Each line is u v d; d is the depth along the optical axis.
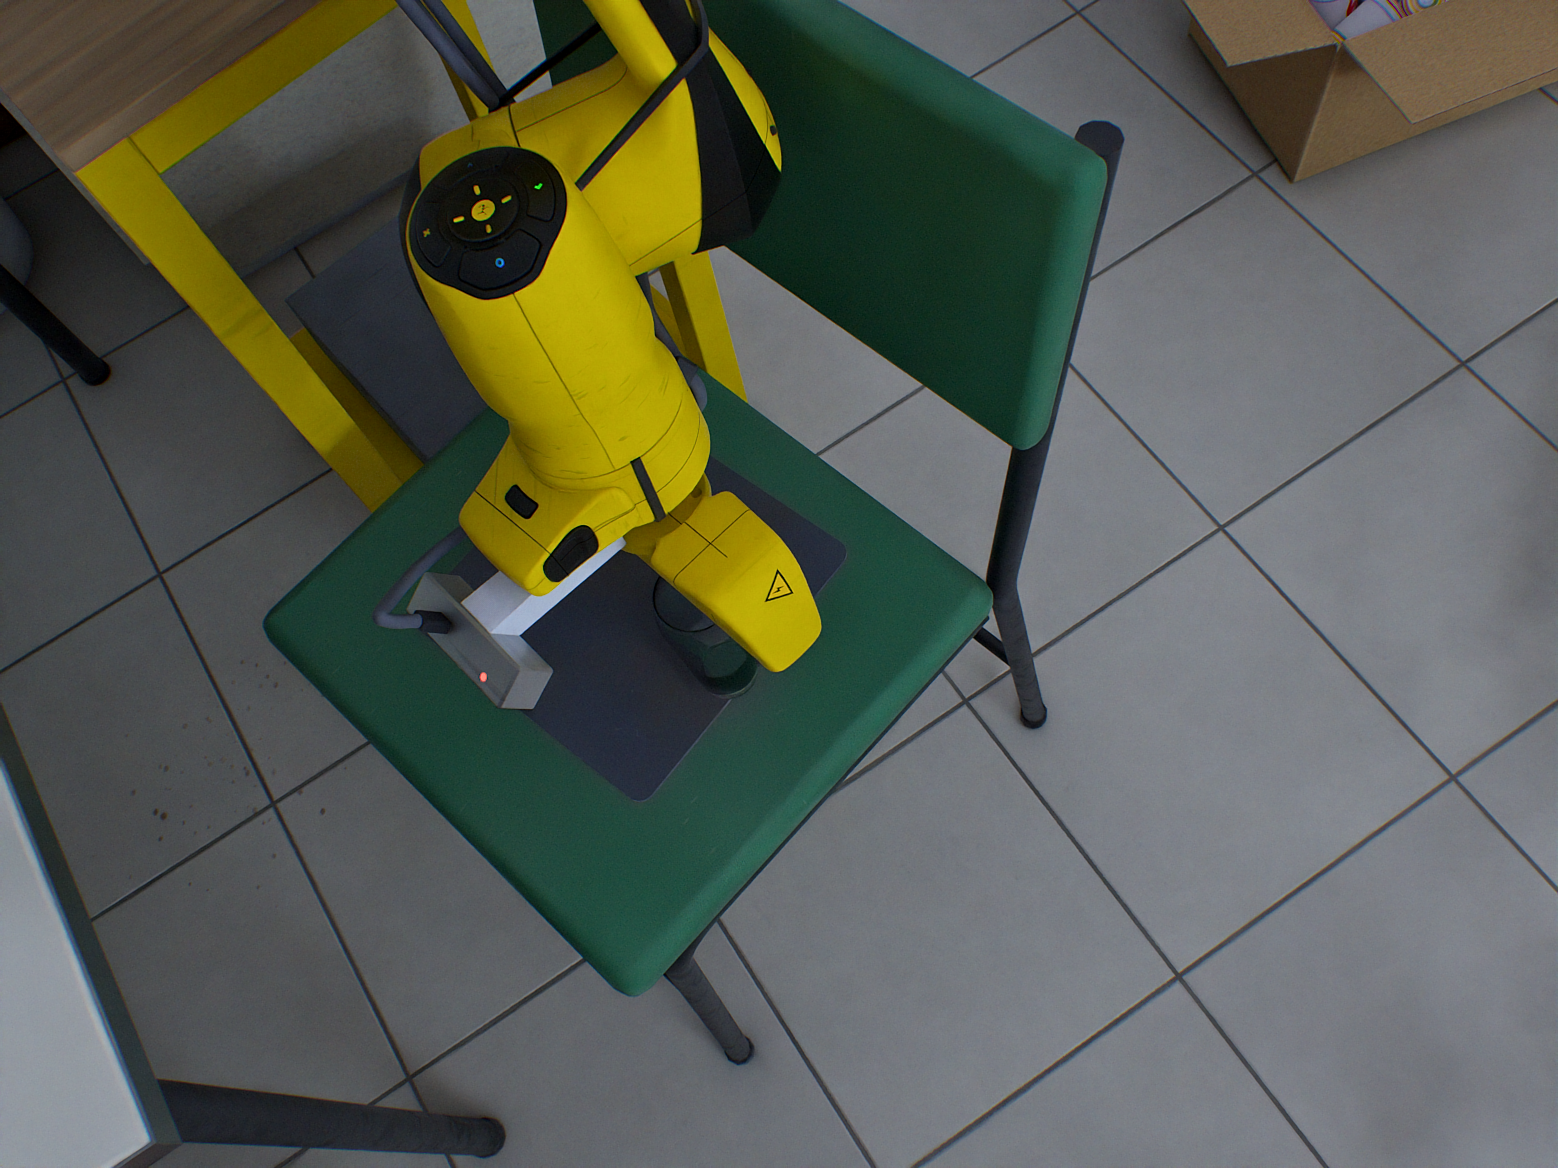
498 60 1.693
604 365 0.587
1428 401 1.454
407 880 1.388
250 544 1.570
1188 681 1.367
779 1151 1.243
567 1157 1.264
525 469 0.668
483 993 1.334
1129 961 1.269
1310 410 1.467
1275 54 1.372
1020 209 0.630
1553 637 1.338
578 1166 1.260
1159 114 1.646
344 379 1.459
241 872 1.414
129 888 1.423
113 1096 0.586
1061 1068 1.241
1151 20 1.705
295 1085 1.322
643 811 0.892
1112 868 1.305
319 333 1.361
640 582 0.953
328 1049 1.331
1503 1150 1.170
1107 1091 1.228
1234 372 1.497
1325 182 1.578
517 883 0.889
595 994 1.320
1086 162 0.599
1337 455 1.443
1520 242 1.515
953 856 1.328
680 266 1.236
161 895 1.416
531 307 0.551
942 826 1.341
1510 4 1.376
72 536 1.605
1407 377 1.468
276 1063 1.332
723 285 1.629
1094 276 1.568
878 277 0.755
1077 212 0.610
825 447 1.525
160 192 0.826
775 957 1.312
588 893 0.875
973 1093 1.242
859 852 1.341
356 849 1.408
